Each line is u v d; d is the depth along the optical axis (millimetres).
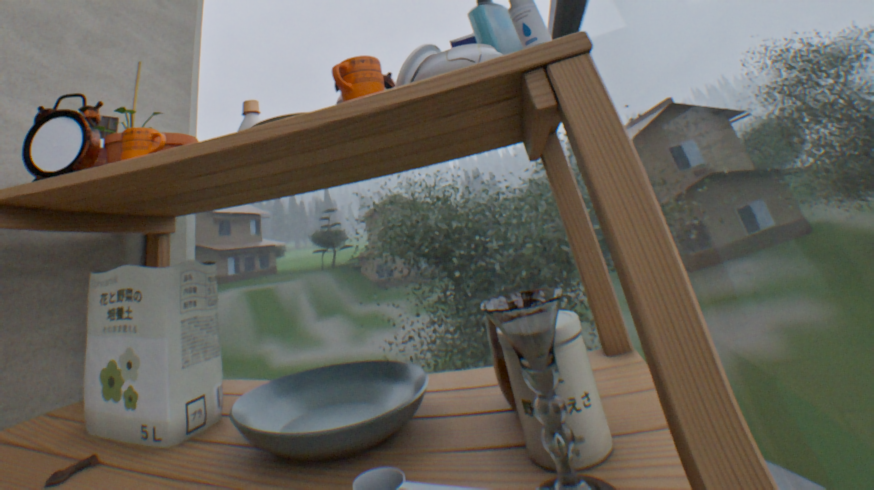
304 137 403
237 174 523
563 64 320
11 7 775
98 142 613
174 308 497
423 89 353
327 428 416
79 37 924
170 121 1127
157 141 558
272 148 423
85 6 969
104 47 988
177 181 515
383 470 284
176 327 486
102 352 484
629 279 238
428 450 348
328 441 329
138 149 527
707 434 183
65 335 637
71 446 404
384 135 451
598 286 523
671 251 235
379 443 378
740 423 180
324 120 376
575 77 311
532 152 550
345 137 429
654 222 247
